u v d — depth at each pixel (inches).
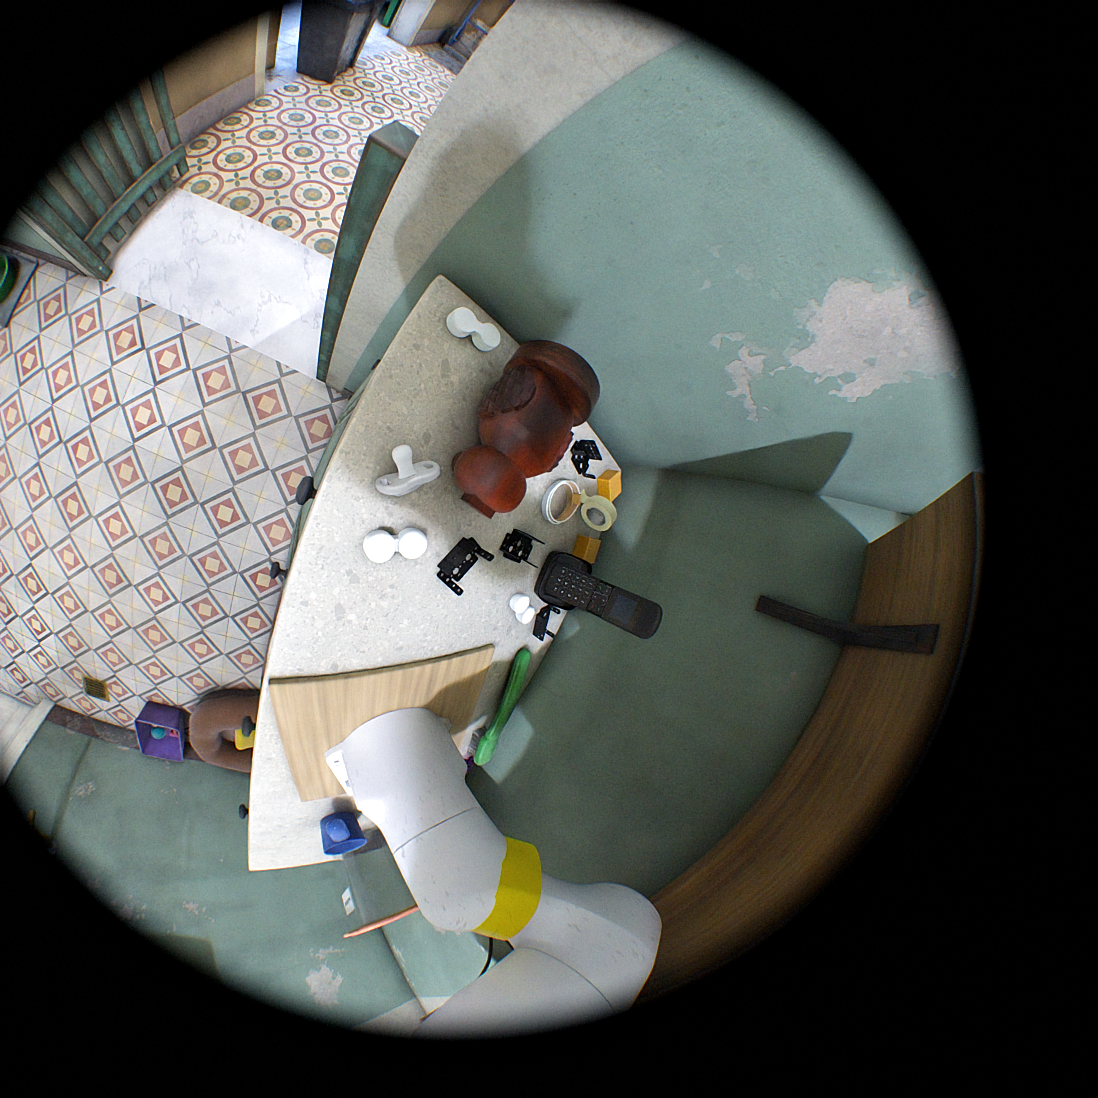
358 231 7.05
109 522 17.55
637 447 14.70
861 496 4.20
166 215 10.86
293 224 21.13
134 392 17.04
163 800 12.59
